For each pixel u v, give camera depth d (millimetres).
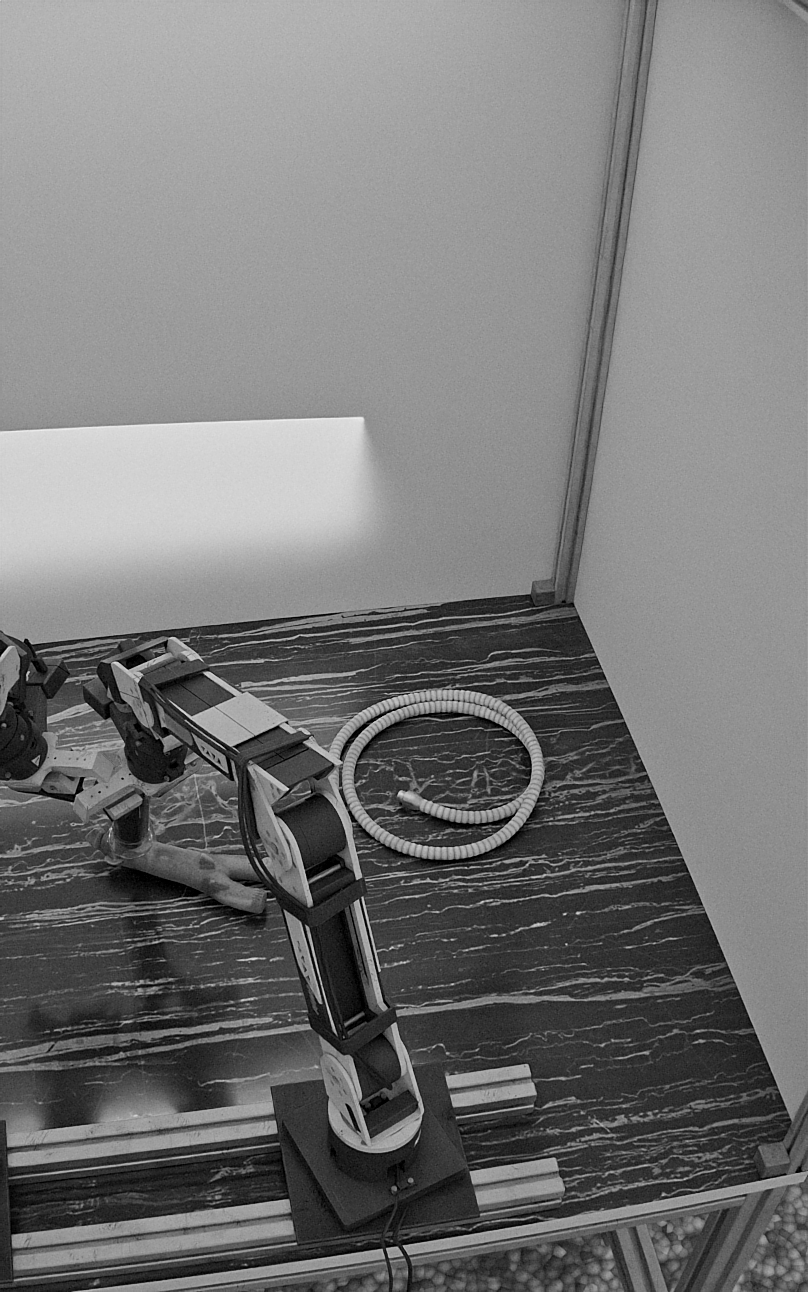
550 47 1629
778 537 1483
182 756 1567
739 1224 1641
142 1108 1595
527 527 2135
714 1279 1747
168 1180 1534
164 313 1793
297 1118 1523
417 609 2195
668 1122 1596
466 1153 1566
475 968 1739
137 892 1808
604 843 1881
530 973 1736
